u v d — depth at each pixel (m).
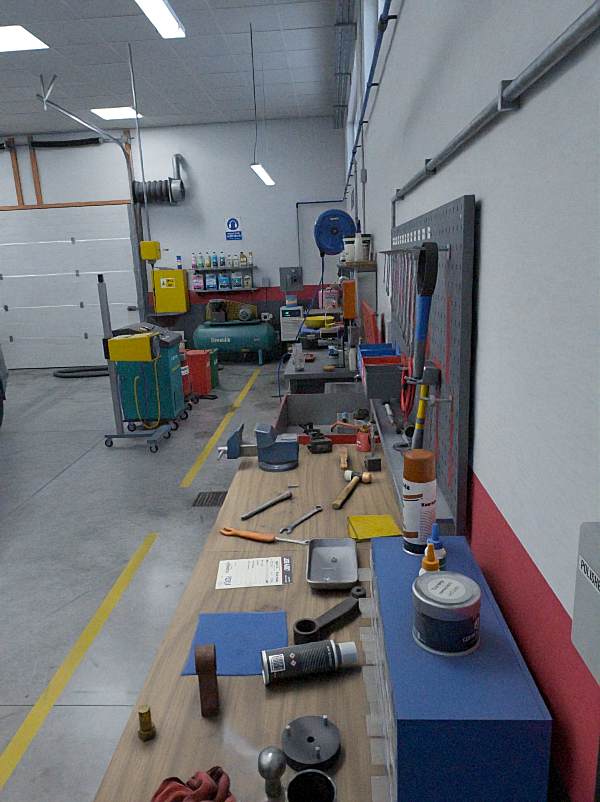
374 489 2.147
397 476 1.518
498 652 0.830
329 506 2.019
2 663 2.641
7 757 2.128
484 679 0.779
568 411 0.709
